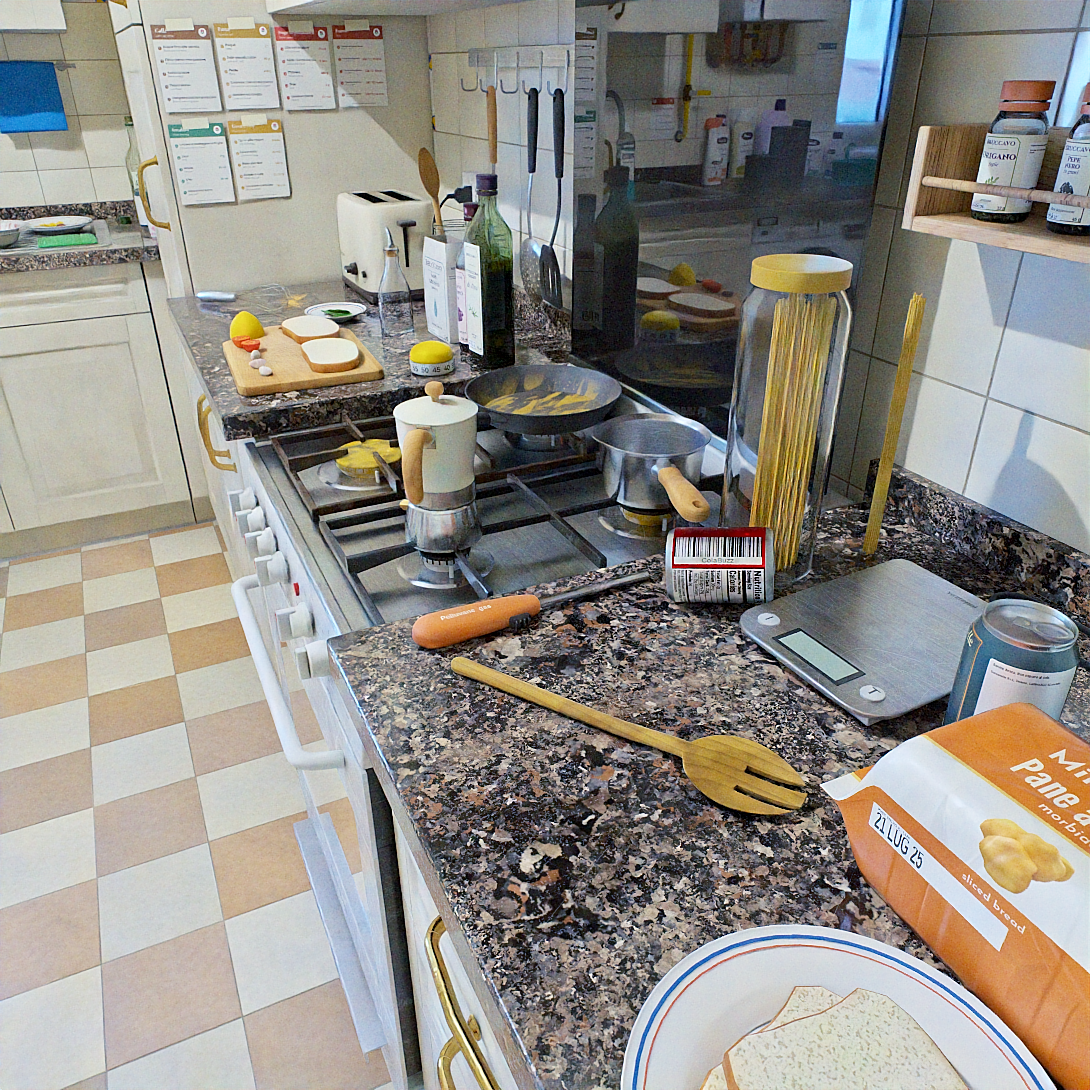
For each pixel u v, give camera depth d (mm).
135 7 1643
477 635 749
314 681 1033
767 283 713
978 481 861
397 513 1053
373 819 895
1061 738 477
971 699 579
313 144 1871
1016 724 487
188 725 2032
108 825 1767
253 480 1262
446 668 717
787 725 652
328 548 1001
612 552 987
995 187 691
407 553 938
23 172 2737
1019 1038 428
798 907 512
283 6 1602
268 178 1858
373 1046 1160
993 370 822
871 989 452
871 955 464
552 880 531
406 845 844
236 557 2178
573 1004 461
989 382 828
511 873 535
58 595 2538
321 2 1449
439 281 1517
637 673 709
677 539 770
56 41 2635
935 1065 400
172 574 2637
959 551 876
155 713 2071
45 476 2598
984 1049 422
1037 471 801
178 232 1834
